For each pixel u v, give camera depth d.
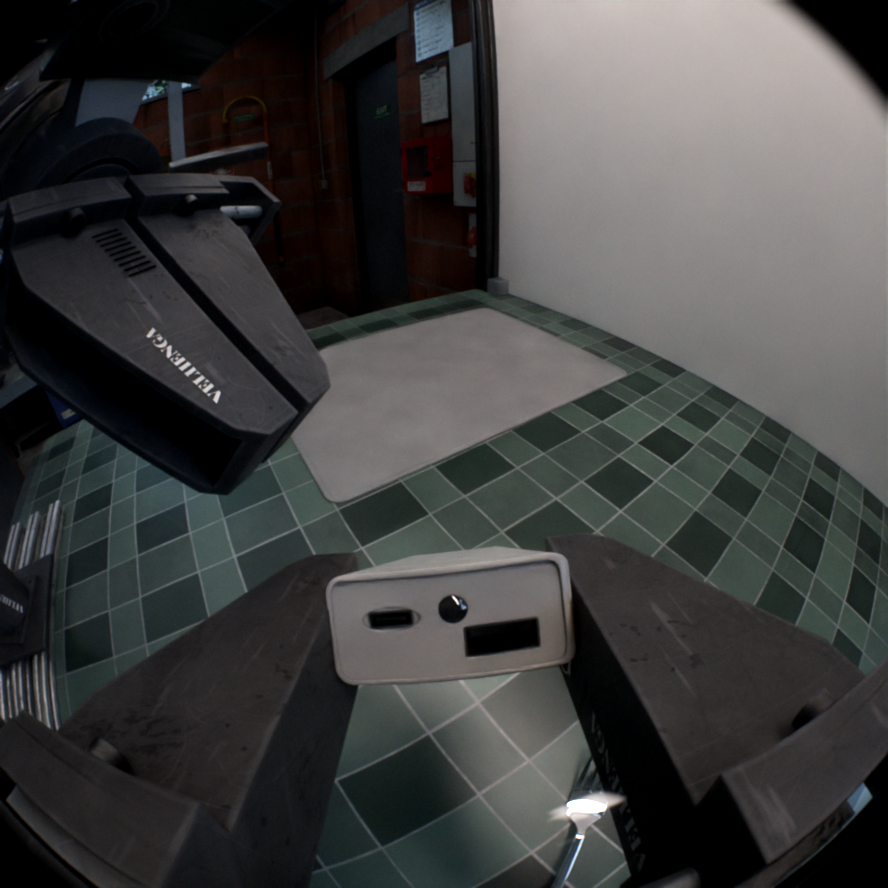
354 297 3.036
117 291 0.057
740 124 0.296
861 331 0.284
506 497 0.382
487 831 0.155
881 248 0.195
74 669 0.209
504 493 0.386
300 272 3.159
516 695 0.231
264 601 0.070
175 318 0.066
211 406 0.063
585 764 0.184
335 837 0.151
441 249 1.874
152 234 0.070
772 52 0.143
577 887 0.111
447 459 0.430
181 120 0.950
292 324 0.092
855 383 0.319
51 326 0.060
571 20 0.376
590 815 0.153
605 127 0.493
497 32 0.510
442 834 0.155
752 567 0.284
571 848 0.132
